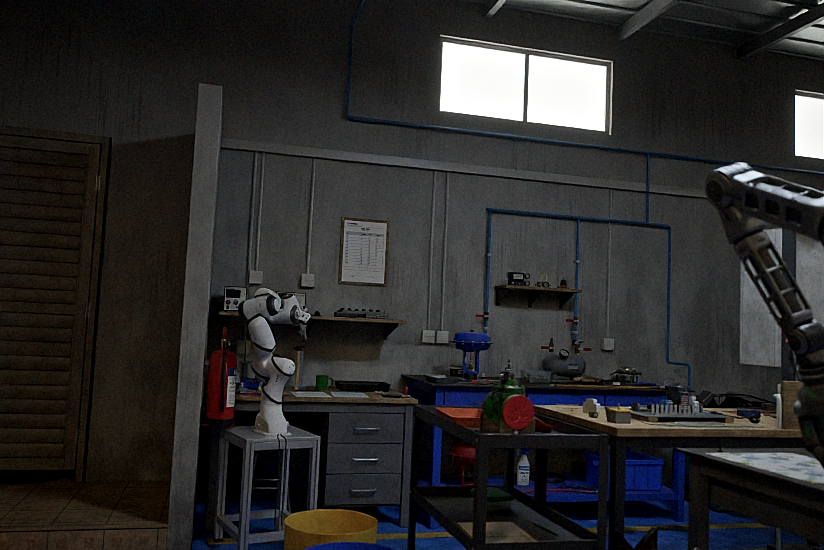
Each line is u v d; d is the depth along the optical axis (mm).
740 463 2257
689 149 5710
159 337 4605
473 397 4369
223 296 4722
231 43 4838
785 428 2702
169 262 4649
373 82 5076
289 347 4811
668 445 2591
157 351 4596
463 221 5184
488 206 5241
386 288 5007
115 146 4608
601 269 5444
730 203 1933
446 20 5247
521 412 2430
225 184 4770
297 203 4885
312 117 4948
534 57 5475
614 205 5507
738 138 5836
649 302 5532
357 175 5004
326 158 4928
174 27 4749
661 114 5664
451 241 5151
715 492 2438
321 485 4250
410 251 5068
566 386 4511
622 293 5477
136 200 4621
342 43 5036
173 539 3600
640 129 5607
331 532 2784
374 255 4987
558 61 5525
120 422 4514
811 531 2041
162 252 4642
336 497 4160
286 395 4162
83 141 4516
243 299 4437
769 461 2316
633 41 5640
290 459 4767
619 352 5440
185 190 4702
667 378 5531
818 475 2106
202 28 4795
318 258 4898
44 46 4537
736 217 1929
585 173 5460
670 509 5005
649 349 5507
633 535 4305
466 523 2630
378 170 5045
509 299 5237
